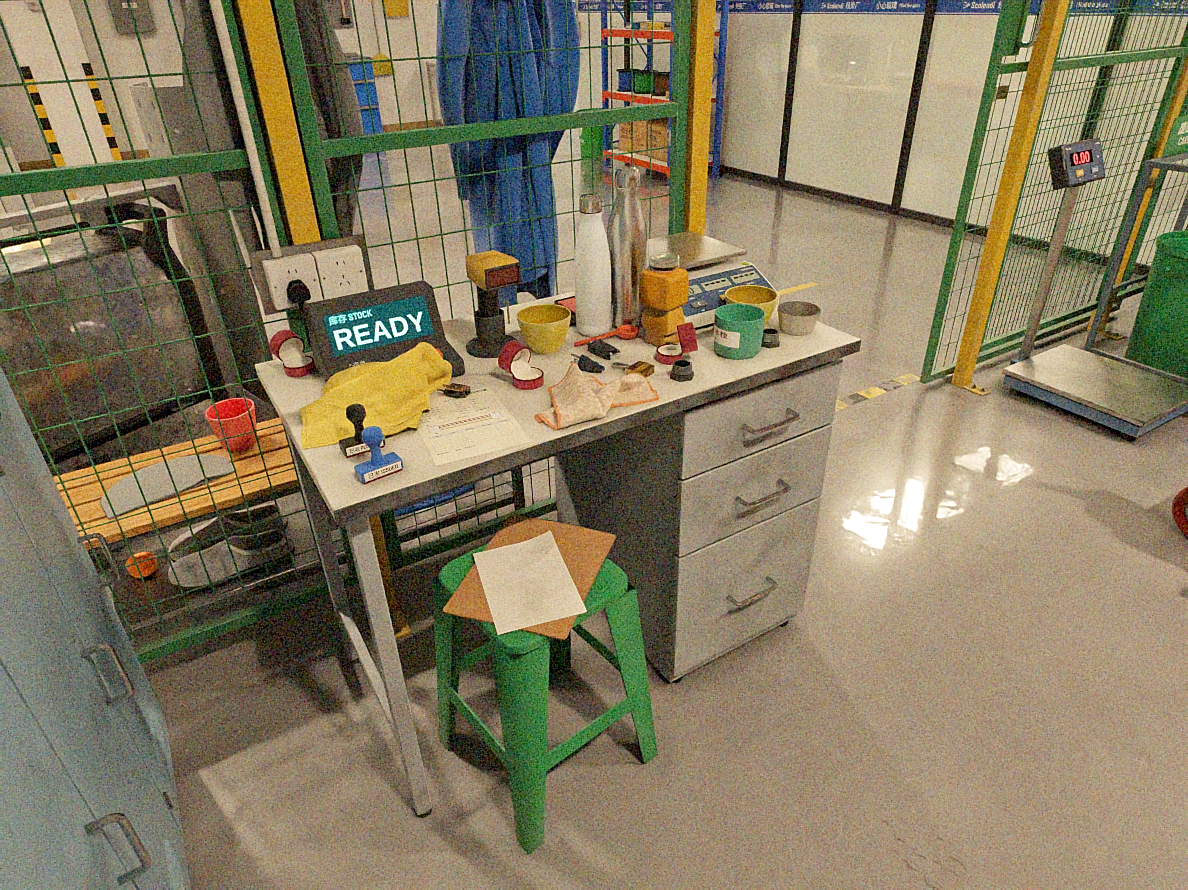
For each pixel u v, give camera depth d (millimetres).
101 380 1952
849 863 1324
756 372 1317
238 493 1620
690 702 1632
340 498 1014
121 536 1519
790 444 1486
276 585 1770
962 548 2055
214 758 1540
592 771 1493
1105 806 1404
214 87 1262
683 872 1318
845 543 2086
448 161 7107
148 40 7174
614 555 1711
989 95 2350
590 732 1351
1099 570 1965
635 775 1483
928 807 1411
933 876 1301
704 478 1392
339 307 1279
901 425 2637
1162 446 2478
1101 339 3226
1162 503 2209
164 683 1714
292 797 1460
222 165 1290
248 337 2329
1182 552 2018
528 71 1531
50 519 1118
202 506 1582
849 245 4488
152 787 1199
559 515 1929
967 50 4369
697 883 1301
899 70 4768
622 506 1605
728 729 1570
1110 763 1480
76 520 1549
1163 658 1706
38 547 1001
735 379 1296
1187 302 2702
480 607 1237
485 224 1750
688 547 1455
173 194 2103
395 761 1524
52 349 1839
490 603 1244
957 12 4356
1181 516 2058
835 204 5343
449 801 1445
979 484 2315
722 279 1538
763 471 1477
